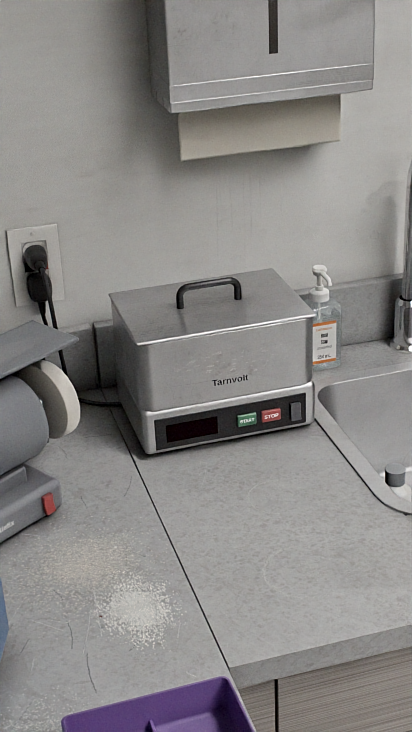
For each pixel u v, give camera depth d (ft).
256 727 4.031
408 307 5.595
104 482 4.754
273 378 4.879
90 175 5.091
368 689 4.110
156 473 4.799
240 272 5.520
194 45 4.619
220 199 5.323
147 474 4.795
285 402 4.947
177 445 4.884
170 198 5.249
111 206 5.184
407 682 4.152
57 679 3.716
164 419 4.808
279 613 3.962
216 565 4.220
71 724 3.363
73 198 5.115
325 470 4.765
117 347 5.091
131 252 5.311
